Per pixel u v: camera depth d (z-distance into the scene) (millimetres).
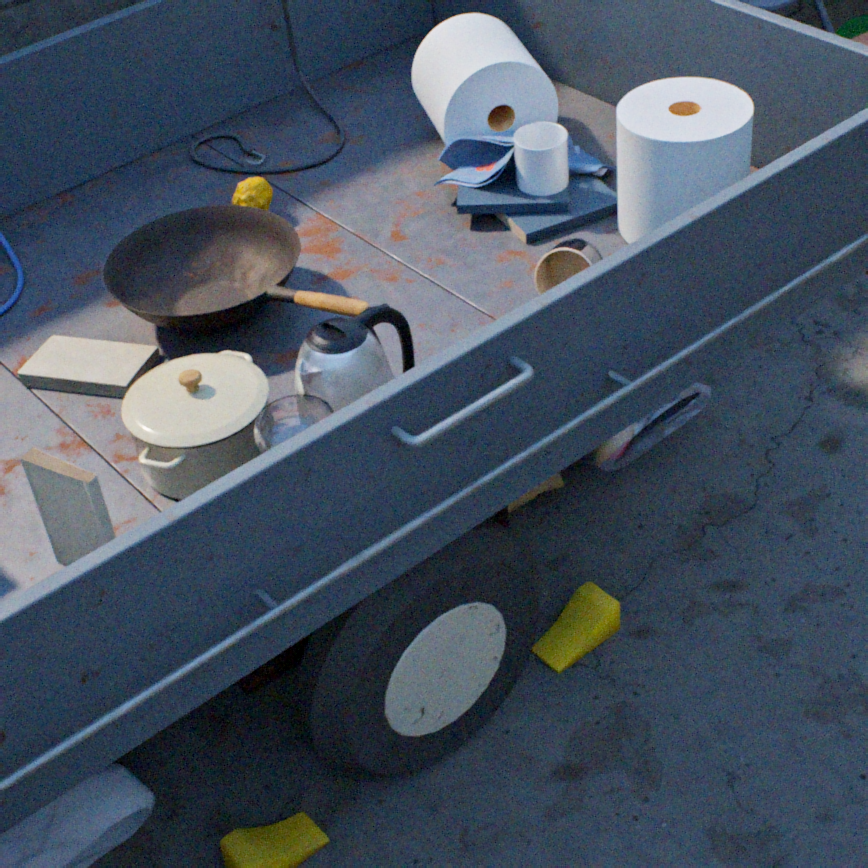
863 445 2722
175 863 2160
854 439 2737
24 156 2502
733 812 2140
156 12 2539
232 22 2648
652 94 2234
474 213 2357
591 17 2582
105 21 2488
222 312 2103
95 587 1479
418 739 2150
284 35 2734
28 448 2039
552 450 1881
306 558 1668
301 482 1604
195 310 2256
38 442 2047
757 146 2414
